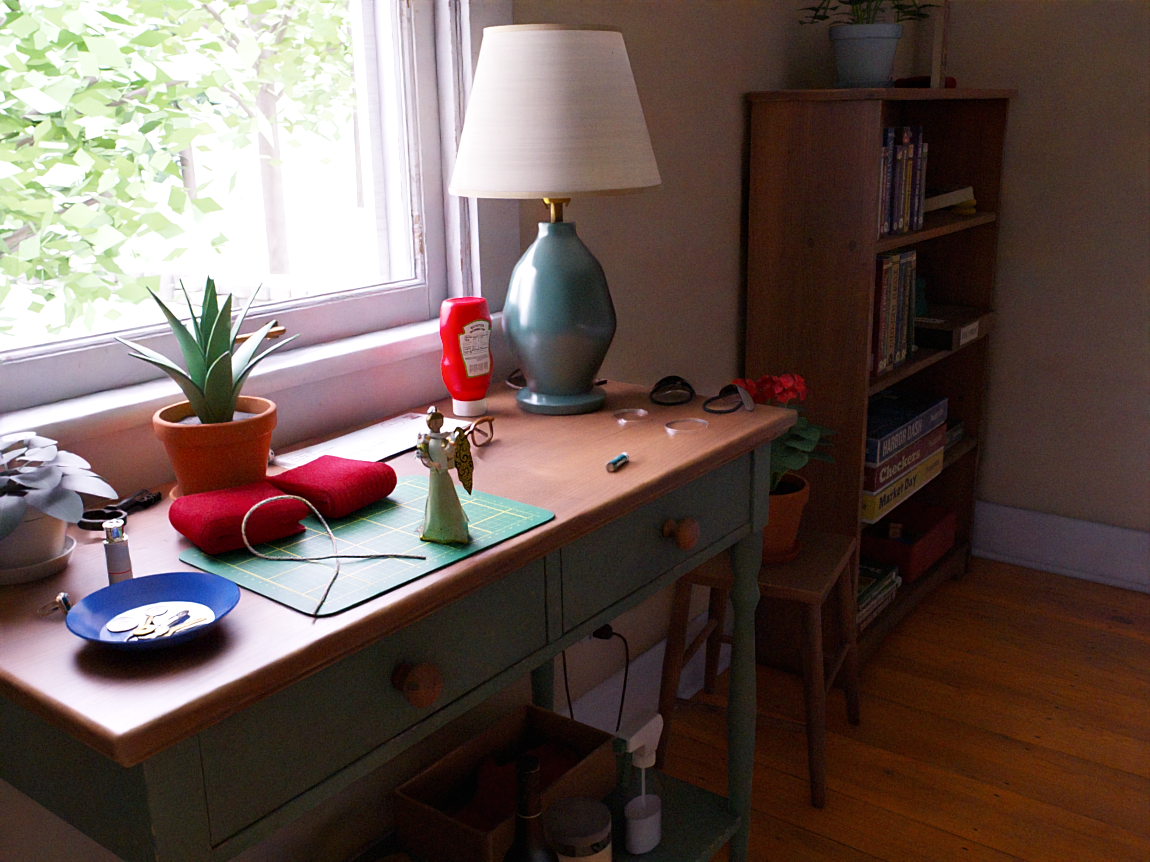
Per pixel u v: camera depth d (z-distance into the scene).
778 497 1.950
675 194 2.056
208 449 1.106
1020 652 2.508
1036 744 2.151
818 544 2.089
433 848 1.531
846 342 2.172
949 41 2.805
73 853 1.260
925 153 2.315
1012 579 2.892
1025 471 2.939
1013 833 1.888
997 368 2.921
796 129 2.133
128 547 0.956
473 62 1.555
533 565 1.120
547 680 1.821
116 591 0.914
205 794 0.834
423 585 0.960
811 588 1.899
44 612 0.907
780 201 2.187
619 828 1.613
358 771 0.961
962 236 2.736
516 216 1.679
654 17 1.918
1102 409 2.788
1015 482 2.962
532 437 1.388
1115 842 1.861
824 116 2.094
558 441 1.370
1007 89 2.551
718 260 2.218
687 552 1.371
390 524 1.096
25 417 1.135
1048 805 1.962
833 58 2.492
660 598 2.237
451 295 1.654
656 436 1.383
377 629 0.911
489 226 1.634
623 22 1.849
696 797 1.683
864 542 2.696
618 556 1.246
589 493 1.183
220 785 0.844
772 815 1.949
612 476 1.236
